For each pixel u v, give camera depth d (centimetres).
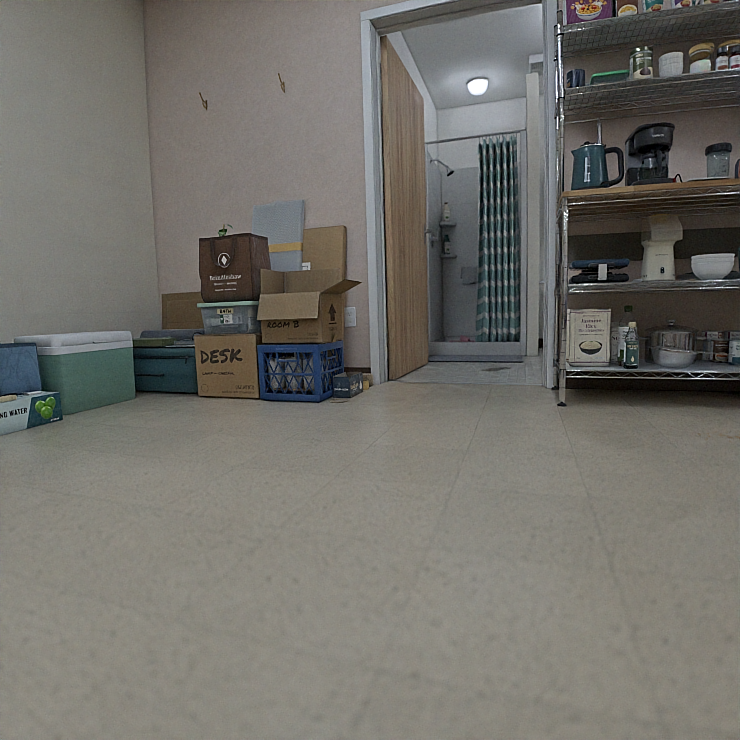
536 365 338.7
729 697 46.4
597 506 96.6
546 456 131.0
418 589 70.0
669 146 178.9
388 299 279.7
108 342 229.4
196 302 304.0
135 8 285.5
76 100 249.9
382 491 109.6
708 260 174.1
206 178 292.0
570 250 228.5
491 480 114.2
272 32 264.9
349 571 75.6
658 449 132.9
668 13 183.4
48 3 229.5
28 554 82.0
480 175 400.4
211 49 279.1
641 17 187.0
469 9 236.1
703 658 52.4
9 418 175.1
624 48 209.5
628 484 107.7
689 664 51.6
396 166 280.5
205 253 238.3
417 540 85.3
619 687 49.2
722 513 89.9
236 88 277.1
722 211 206.0
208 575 75.2
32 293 230.9
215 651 57.4
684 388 220.8
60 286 245.9
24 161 223.8
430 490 109.2
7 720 46.1
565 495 103.1
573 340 200.2
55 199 241.1
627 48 206.8
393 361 283.8
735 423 157.6
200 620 63.6
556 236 227.3
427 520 93.5
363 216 262.2
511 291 406.6
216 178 289.7
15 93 217.1
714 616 59.7
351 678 52.6
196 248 301.3
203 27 278.9
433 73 411.1
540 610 63.6
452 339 511.7
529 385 252.4
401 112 288.8
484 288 414.5
